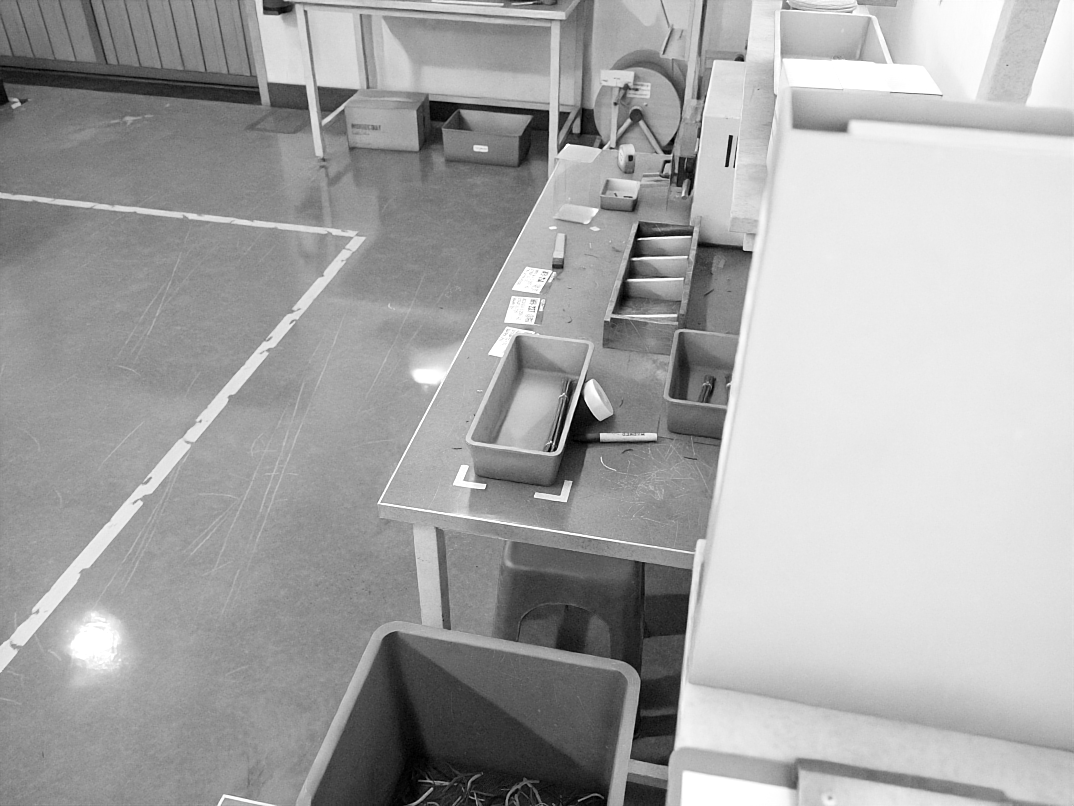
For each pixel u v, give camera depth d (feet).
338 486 8.521
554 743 4.841
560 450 4.463
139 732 6.390
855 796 1.434
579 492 4.583
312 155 15.266
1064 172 1.017
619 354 5.623
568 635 7.138
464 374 5.421
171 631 7.114
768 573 1.465
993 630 1.435
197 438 9.073
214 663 6.875
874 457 1.292
